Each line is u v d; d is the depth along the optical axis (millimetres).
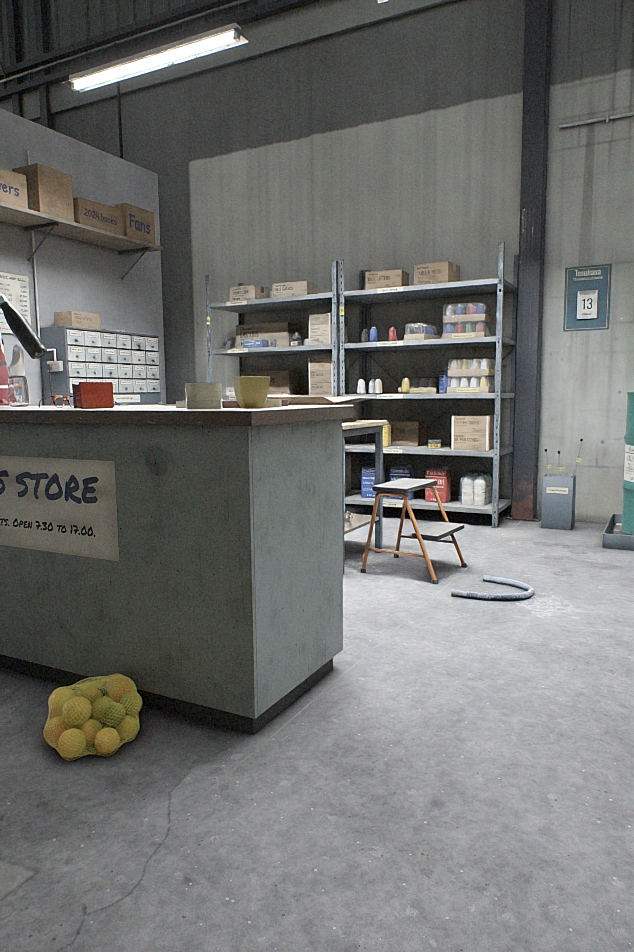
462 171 4994
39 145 4970
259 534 1810
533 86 4567
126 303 5832
